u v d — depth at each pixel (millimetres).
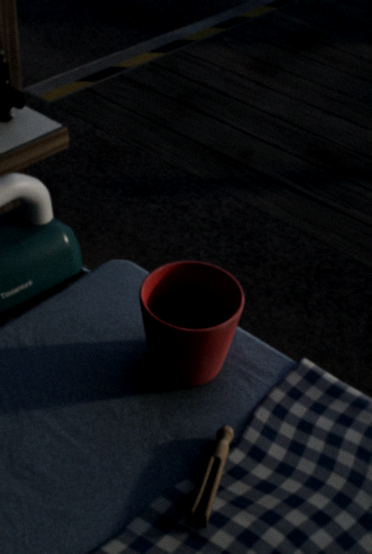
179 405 799
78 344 857
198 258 2434
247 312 2254
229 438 752
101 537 676
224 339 776
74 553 663
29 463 731
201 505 706
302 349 2150
